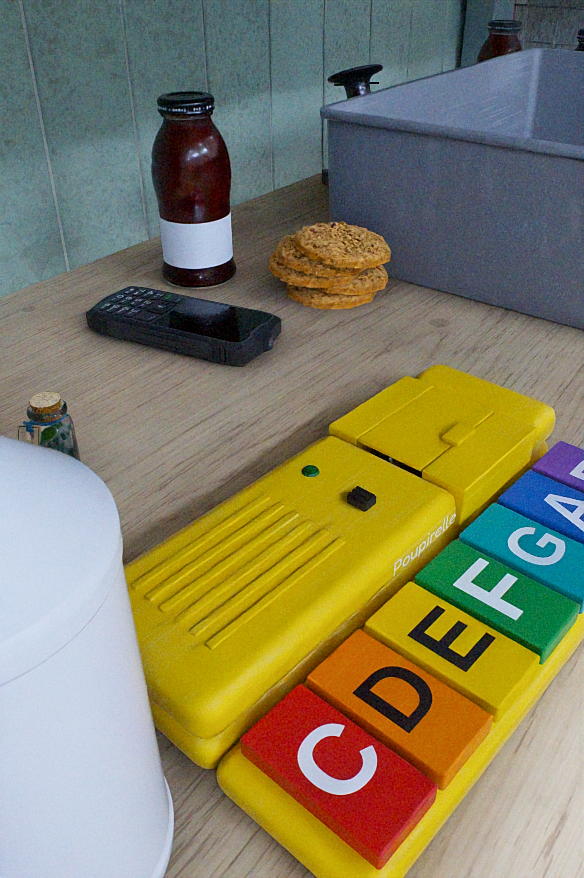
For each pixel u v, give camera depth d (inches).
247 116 31.62
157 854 7.93
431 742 9.21
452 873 8.78
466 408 14.46
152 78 27.01
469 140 19.41
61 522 5.60
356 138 21.62
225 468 15.39
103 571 5.64
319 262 20.67
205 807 9.49
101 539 5.78
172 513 14.24
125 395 17.79
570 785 9.67
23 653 5.10
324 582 10.71
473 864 8.86
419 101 25.90
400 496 12.29
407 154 20.89
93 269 24.26
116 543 5.92
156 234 29.81
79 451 15.93
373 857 8.20
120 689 6.35
